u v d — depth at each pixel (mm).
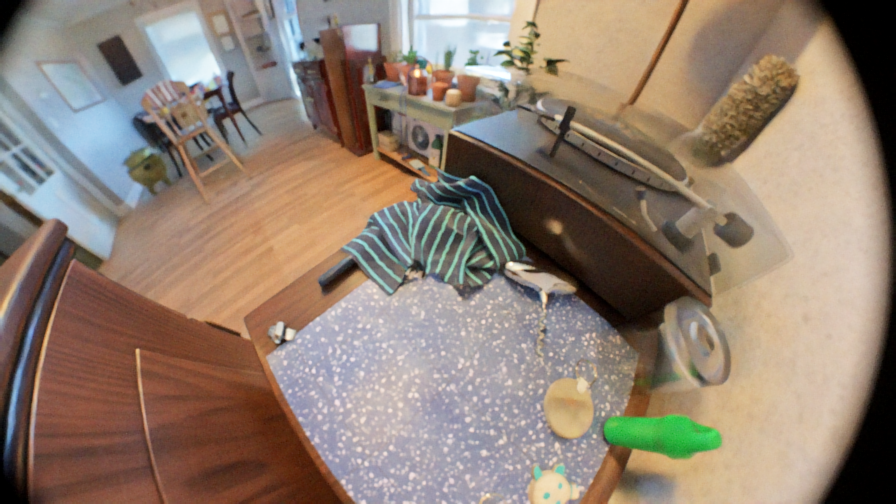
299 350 182
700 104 357
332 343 189
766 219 113
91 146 932
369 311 210
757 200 133
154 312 135
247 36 2291
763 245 110
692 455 59
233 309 890
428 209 270
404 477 125
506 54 556
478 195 270
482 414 155
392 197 1391
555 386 158
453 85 1034
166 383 105
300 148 1864
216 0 1591
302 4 1421
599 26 449
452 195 278
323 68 1211
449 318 208
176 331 152
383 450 137
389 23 1047
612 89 560
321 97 1456
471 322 206
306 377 168
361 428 147
